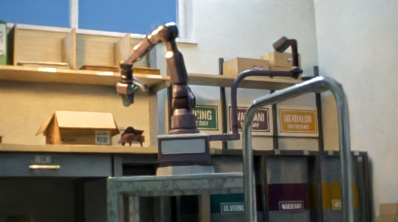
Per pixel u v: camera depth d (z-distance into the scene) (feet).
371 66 12.925
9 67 10.651
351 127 13.408
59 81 11.706
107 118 9.931
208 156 8.854
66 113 9.729
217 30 13.520
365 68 13.085
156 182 8.241
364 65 13.115
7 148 9.084
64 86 11.955
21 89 11.606
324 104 14.248
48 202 11.501
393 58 12.369
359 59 13.259
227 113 13.212
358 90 13.255
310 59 14.419
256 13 13.997
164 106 12.748
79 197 11.534
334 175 12.509
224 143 13.029
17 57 11.542
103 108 12.212
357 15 13.355
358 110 13.232
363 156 12.766
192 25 13.331
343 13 13.764
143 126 12.498
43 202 11.463
